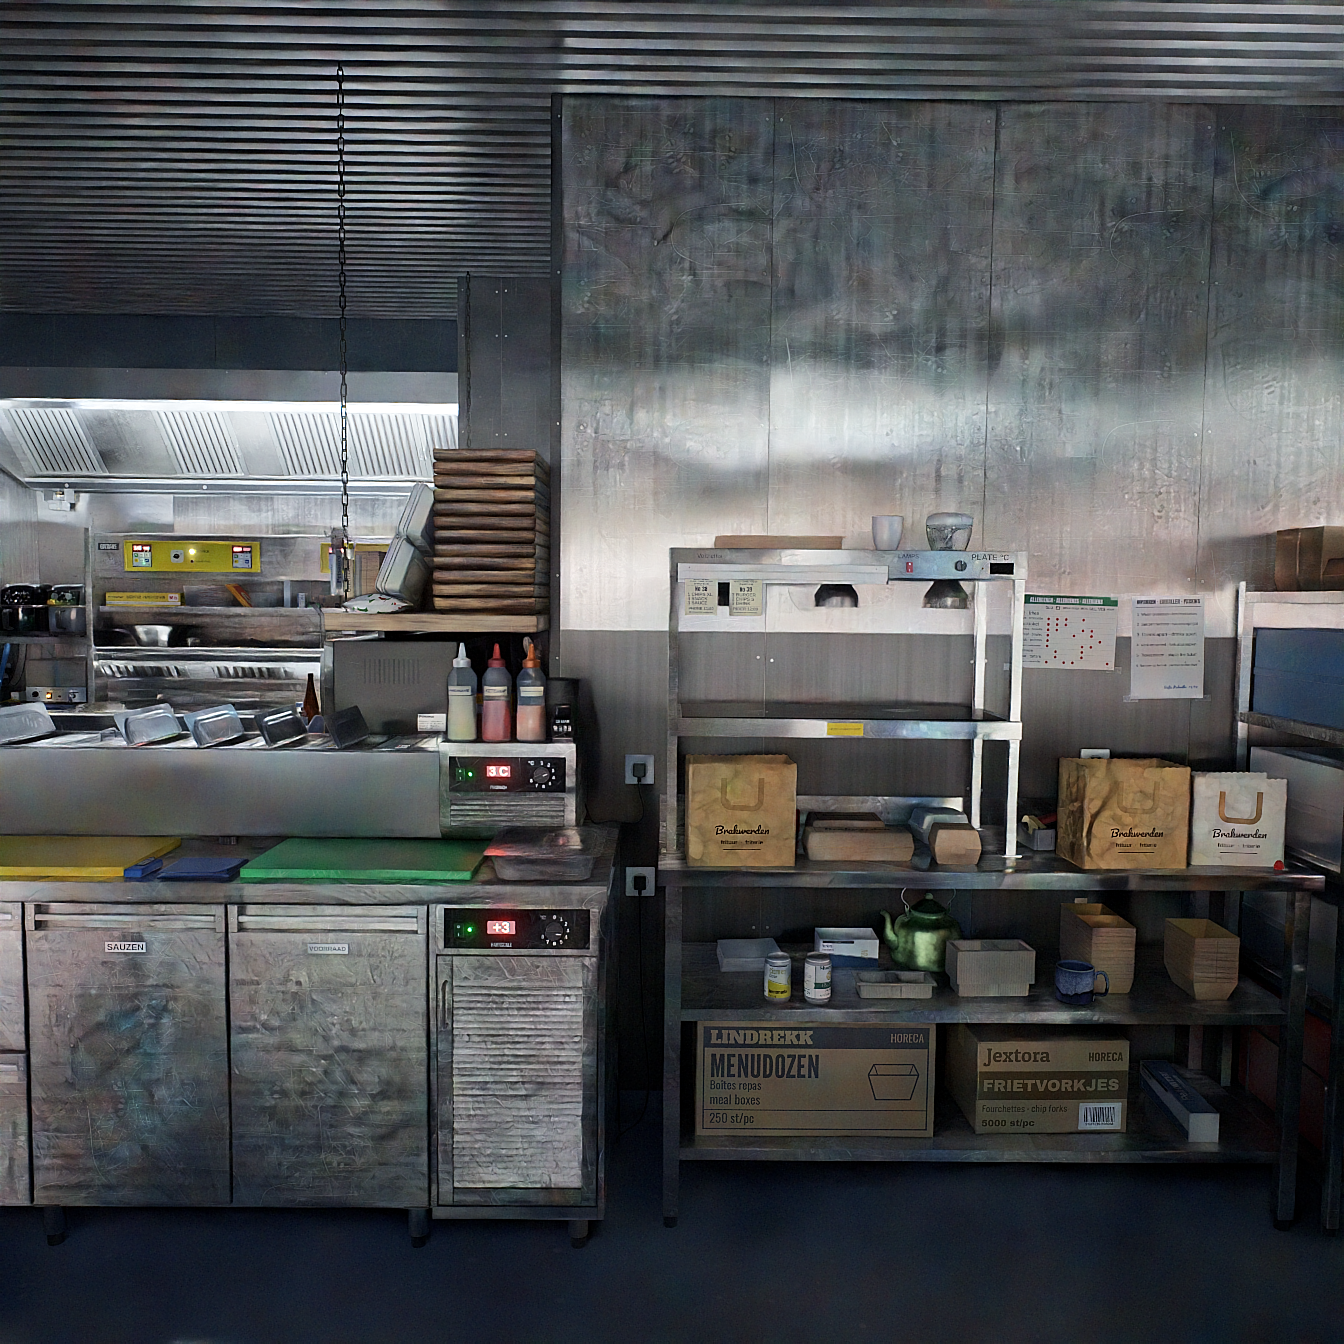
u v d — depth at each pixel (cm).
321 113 328.1
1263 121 316.1
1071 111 315.4
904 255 317.9
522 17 272.9
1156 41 282.6
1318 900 289.9
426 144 350.6
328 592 687.2
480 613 300.0
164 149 358.0
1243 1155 279.4
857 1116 284.3
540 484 307.2
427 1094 258.6
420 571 309.7
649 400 320.2
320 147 353.2
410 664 328.7
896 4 265.1
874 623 325.6
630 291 317.9
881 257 317.9
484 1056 259.1
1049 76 300.4
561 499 322.1
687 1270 261.2
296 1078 257.9
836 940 307.7
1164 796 275.5
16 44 289.1
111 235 444.4
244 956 255.6
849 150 315.6
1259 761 319.5
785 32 278.1
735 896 331.2
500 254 463.3
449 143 350.4
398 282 506.3
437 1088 259.8
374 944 255.7
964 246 317.9
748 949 310.3
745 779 273.1
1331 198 317.9
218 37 283.9
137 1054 257.1
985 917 332.4
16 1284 253.0
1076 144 316.1
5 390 572.6
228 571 638.4
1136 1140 284.6
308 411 641.1
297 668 647.5
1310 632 294.8
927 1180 302.9
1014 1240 275.0
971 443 322.0
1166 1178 305.4
